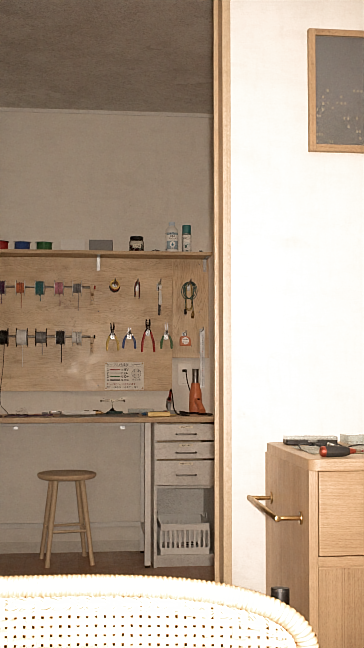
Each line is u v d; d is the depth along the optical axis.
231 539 2.044
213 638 0.765
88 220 4.794
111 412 4.590
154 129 4.860
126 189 4.825
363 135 2.130
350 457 1.697
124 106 4.757
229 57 2.106
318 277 2.108
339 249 2.118
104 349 4.735
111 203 4.812
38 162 4.781
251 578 2.052
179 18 3.566
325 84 2.125
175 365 4.802
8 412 4.693
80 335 4.596
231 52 2.115
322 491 1.664
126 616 0.771
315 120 2.109
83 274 4.745
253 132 2.110
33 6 3.446
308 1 2.143
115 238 4.804
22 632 0.762
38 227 4.763
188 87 4.437
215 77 2.169
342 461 1.662
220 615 0.767
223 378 2.063
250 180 2.103
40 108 4.791
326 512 1.663
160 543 4.343
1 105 4.736
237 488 2.060
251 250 2.094
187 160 4.870
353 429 2.097
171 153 4.863
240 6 2.124
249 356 2.080
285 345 2.091
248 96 2.114
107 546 4.708
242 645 0.761
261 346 2.084
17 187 4.762
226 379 2.063
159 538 4.416
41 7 3.456
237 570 2.050
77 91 4.500
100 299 4.747
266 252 2.098
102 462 4.731
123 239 4.808
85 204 4.796
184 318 4.791
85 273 4.746
